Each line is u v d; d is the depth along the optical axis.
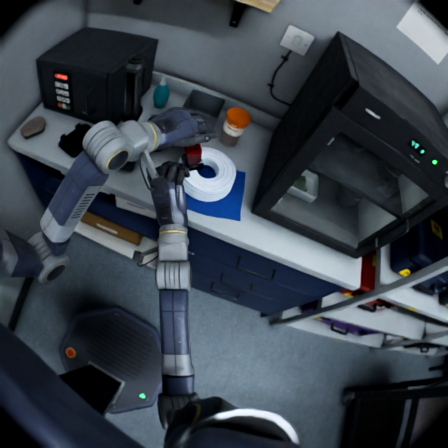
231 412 0.186
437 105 0.633
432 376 1.627
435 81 0.565
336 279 0.787
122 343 1.016
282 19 0.619
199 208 0.753
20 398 0.086
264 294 1.141
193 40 0.759
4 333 0.134
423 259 0.697
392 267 0.808
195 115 0.552
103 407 0.487
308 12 0.570
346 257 0.832
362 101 0.390
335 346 1.543
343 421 1.296
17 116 0.664
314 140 0.502
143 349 1.033
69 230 0.443
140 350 1.026
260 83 0.854
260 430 0.182
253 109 0.927
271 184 0.674
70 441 0.087
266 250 0.757
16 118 0.663
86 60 0.592
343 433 1.249
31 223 1.054
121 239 1.351
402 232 0.584
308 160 0.552
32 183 0.912
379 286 0.778
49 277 0.468
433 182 0.461
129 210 1.074
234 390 1.269
